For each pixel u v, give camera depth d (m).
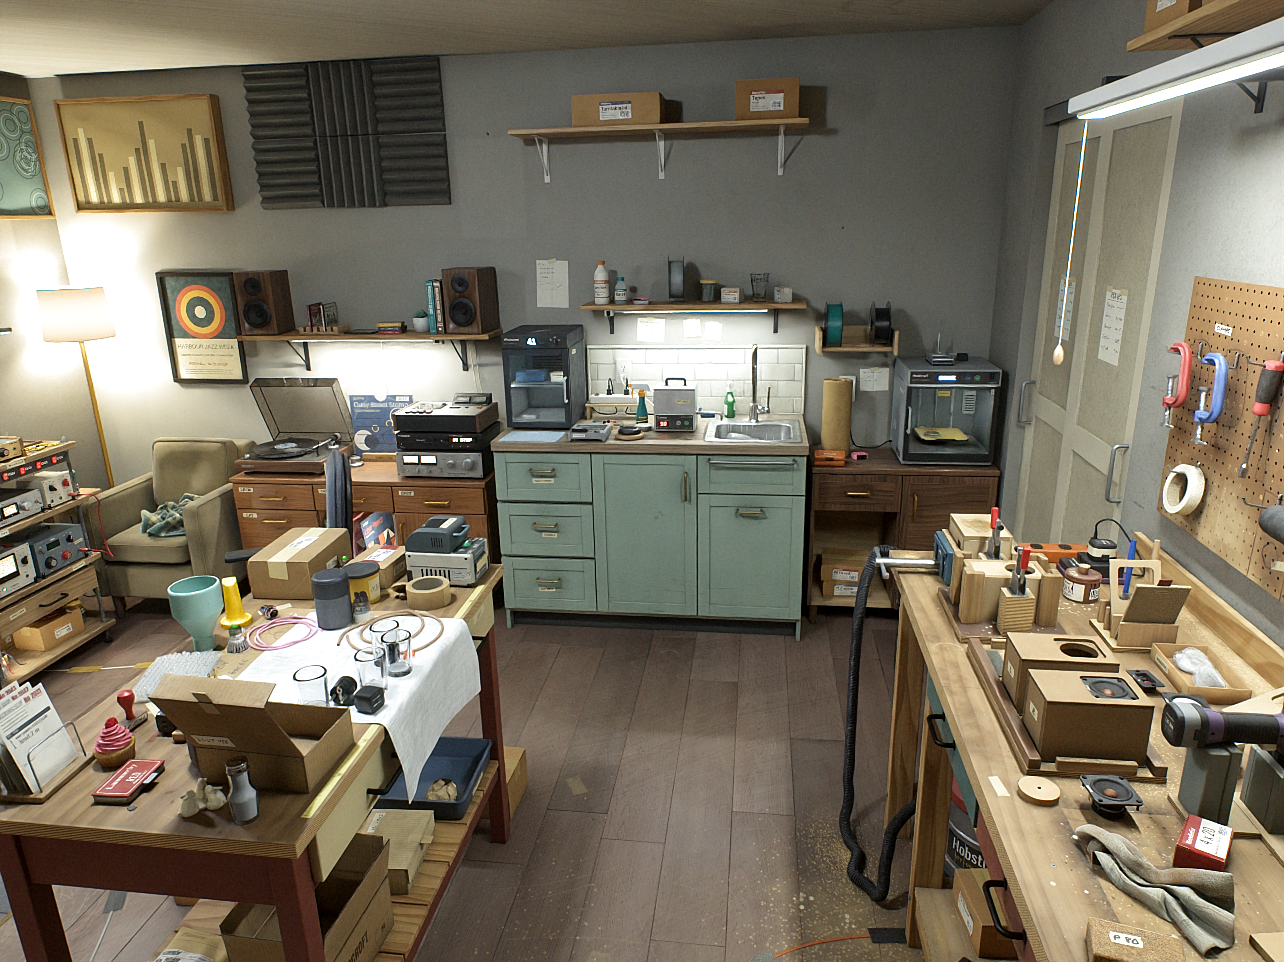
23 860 1.426
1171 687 1.613
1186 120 2.030
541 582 3.737
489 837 2.539
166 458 4.121
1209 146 1.924
